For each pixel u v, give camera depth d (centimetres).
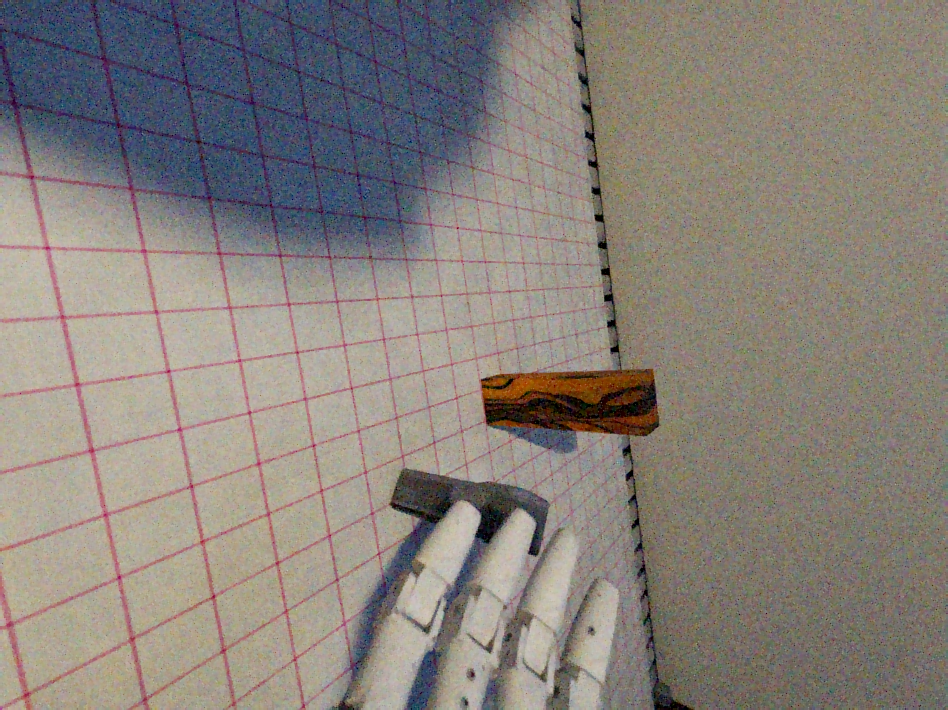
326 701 22.4
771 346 43.8
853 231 38.4
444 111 32.0
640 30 47.4
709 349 47.7
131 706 16.5
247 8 21.3
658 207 48.9
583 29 51.6
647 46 47.2
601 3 49.7
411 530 27.3
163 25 18.6
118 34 17.4
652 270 50.4
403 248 28.2
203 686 18.3
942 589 38.1
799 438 43.4
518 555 13.3
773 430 44.8
